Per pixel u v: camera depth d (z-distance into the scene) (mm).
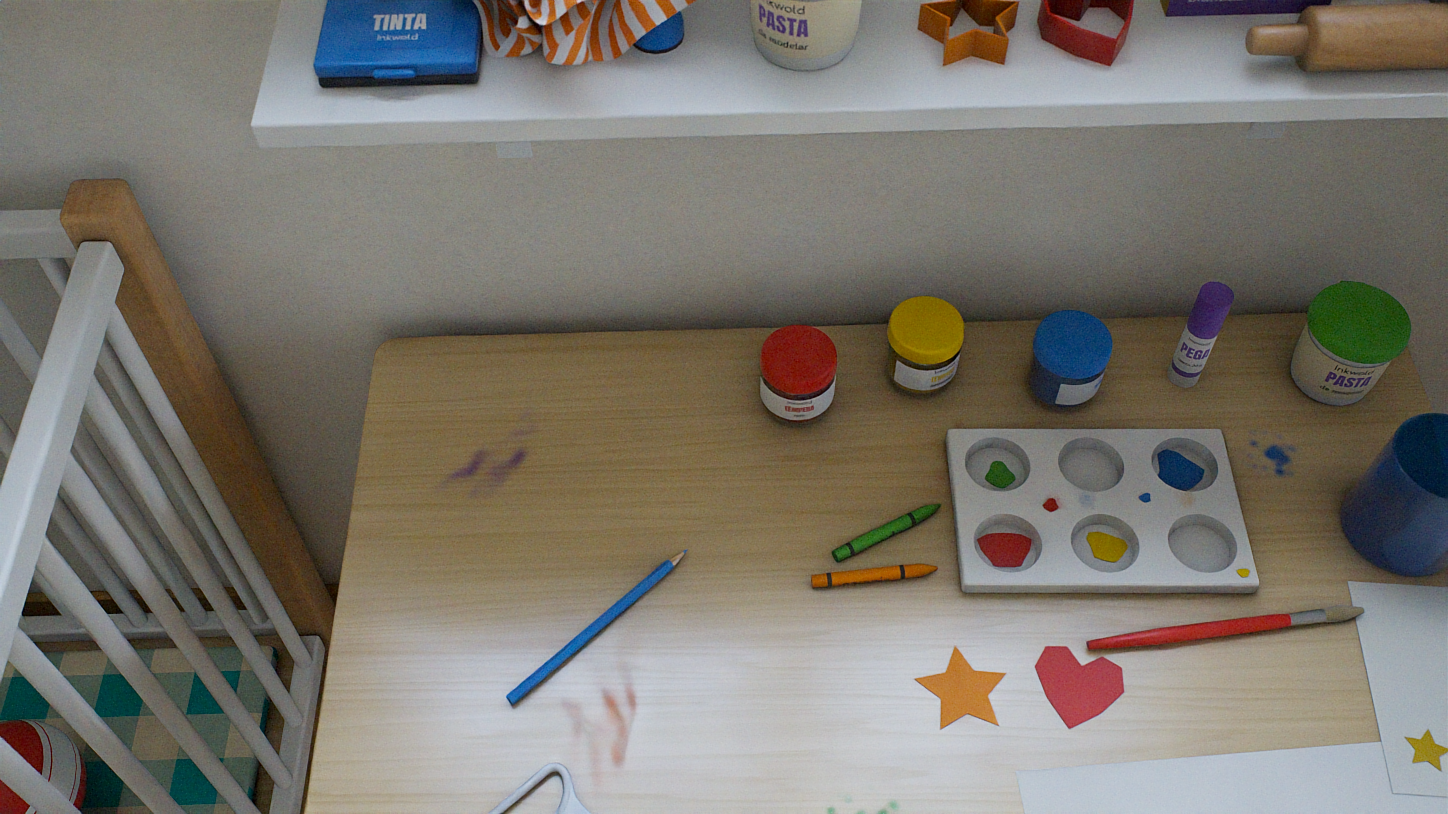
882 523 991
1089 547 973
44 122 937
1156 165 997
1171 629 928
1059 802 870
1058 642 935
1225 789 874
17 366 1147
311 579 1356
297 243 1038
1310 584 959
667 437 1036
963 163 991
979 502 984
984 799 872
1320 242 1068
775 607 952
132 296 990
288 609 1368
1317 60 769
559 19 766
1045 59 799
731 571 969
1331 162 1000
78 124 939
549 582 966
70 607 897
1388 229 1058
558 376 1071
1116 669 922
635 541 984
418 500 1006
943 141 973
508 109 779
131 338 978
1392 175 1012
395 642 940
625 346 1088
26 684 1376
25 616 1426
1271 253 1076
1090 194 1019
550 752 893
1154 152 987
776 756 890
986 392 1058
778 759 889
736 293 1097
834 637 939
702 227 1036
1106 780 878
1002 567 964
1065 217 1038
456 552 980
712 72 795
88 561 1307
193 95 922
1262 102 780
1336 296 1018
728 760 889
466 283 1079
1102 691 913
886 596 957
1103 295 1111
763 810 869
